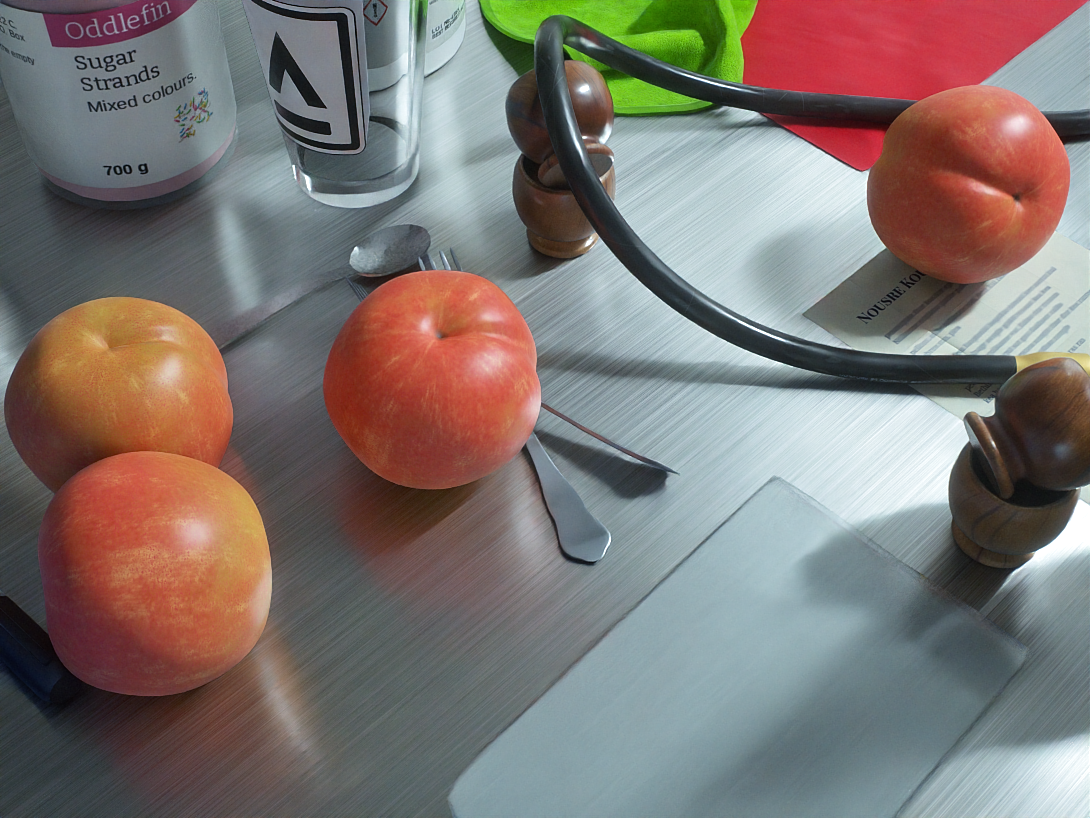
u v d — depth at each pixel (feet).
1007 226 1.998
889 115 2.372
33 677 1.676
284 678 1.731
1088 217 2.260
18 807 1.625
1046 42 2.550
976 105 1.990
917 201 2.004
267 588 1.628
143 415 1.716
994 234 1.995
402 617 1.787
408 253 2.188
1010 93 2.018
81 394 1.709
